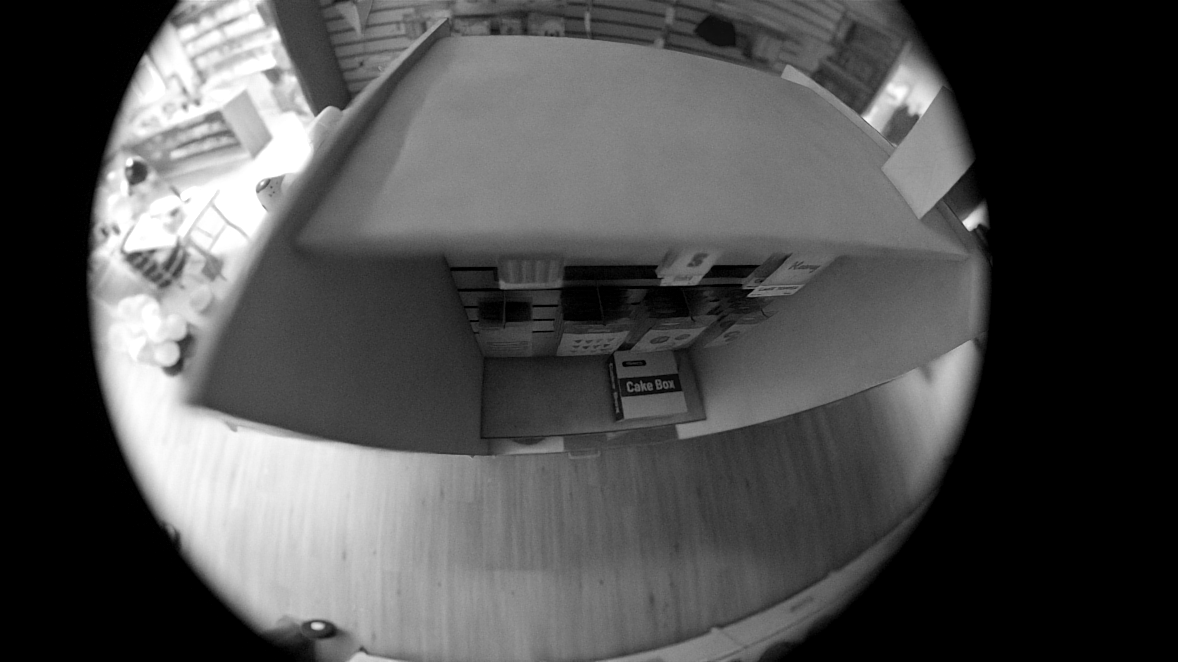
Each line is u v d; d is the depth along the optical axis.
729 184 0.254
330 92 1.774
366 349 0.303
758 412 0.835
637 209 0.223
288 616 0.862
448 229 0.201
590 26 1.770
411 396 0.427
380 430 0.318
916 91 2.753
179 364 1.486
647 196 0.233
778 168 0.285
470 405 0.912
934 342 0.325
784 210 0.239
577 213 0.216
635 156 0.268
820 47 1.541
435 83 0.359
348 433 0.251
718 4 1.565
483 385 1.182
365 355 0.300
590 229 0.207
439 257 0.610
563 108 0.321
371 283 0.320
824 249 0.228
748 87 0.462
